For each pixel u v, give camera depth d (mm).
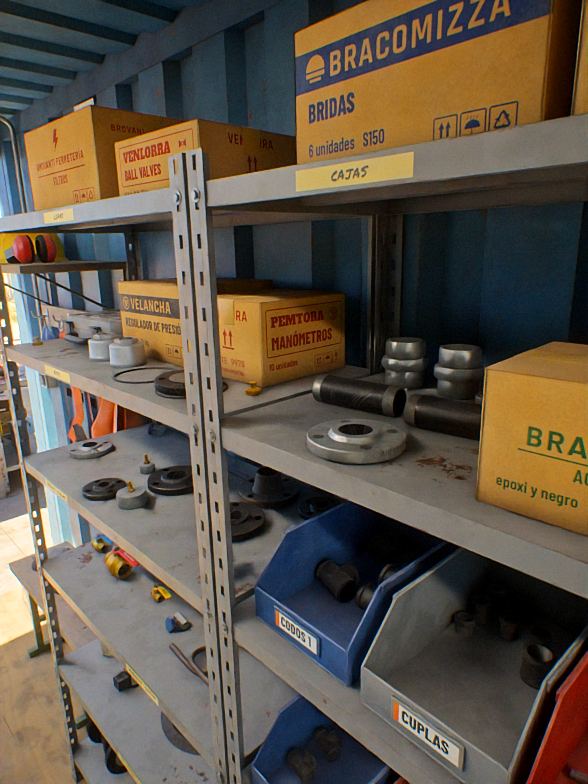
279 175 596
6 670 2423
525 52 521
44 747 2041
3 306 1501
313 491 1334
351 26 663
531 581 862
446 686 733
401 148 480
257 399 922
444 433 731
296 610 894
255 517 1180
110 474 1465
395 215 1016
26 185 2325
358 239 1134
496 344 921
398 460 648
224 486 853
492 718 682
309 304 1042
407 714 646
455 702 708
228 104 1294
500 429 507
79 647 1969
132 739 1503
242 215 1322
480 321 966
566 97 547
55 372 1238
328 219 1123
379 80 647
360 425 711
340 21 674
